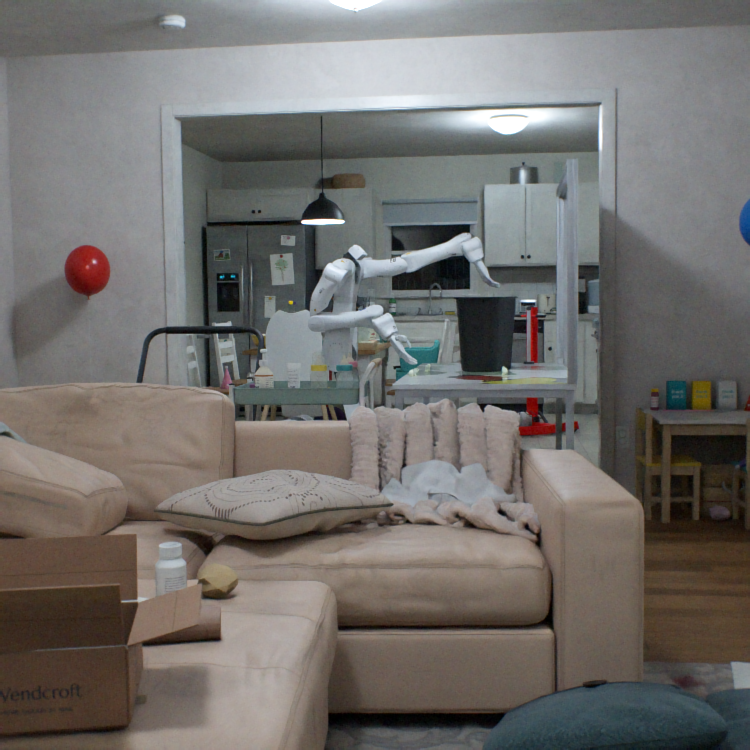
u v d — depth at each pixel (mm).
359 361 6809
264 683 1760
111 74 5515
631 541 2476
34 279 5659
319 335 6215
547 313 9400
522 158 9720
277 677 1795
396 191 9888
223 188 10090
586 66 5213
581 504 2487
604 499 2501
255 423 3316
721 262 5209
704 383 5150
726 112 5148
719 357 5248
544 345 9248
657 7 4771
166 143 5497
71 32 5081
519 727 2120
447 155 9775
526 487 3085
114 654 1558
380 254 9955
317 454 3264
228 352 9383
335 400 3508
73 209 5600
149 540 2702
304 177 9985
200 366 9318
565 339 5506
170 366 5592
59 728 1554
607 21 5011
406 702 2533
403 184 9875
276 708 1668
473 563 2524
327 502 2655
